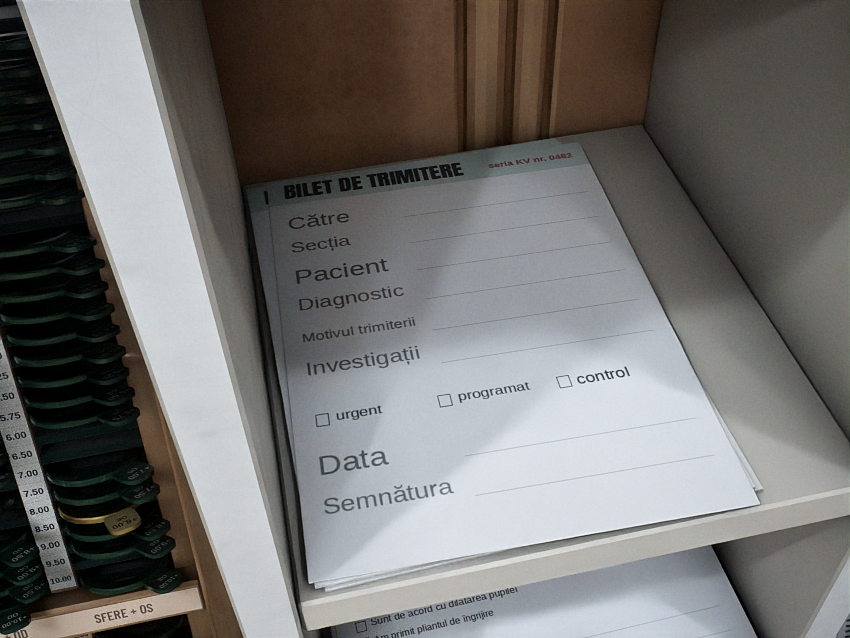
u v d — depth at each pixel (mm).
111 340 373
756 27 350
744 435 337
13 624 383
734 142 381
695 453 328
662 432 334
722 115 387
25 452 384
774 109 347
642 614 441
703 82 399
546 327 371
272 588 282
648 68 462
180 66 214
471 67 442
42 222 354
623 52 453
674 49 421
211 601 406
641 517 311
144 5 160
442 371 357
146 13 161
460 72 445
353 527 312
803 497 319
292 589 294
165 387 213
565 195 427
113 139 167
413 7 414
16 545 388
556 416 341
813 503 321
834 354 336
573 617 441
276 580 280
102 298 370
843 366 332
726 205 398
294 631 303
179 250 187
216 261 220
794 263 352
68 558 404
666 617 440
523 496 318
